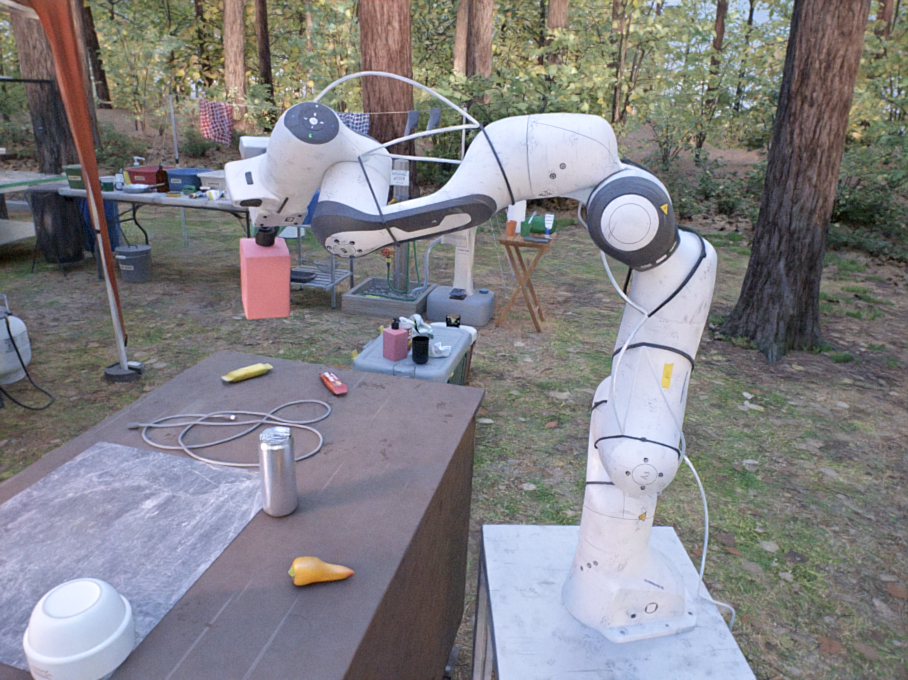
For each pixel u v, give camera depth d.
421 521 1.067
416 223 0.844
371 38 7.091
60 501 1.058
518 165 0.810
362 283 4.977
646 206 0.743
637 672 0.934
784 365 4.102
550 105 9.982
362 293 4.833
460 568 1.639
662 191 0.761
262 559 0.954
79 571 0.908
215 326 4.298
